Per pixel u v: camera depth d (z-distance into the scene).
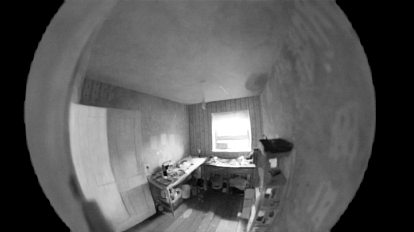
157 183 1.250
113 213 0.554
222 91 1.880
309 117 0.394
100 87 0.922
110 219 0.454
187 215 1.196
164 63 0.874
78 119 0.566
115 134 0.992
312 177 0.262
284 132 0.842
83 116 0.628
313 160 0.302
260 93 2.016
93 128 0.734
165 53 0.728
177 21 0.429
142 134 1.555
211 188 2.113
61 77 0.063
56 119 0.062
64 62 0.056
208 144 2.682
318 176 0.212
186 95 2.050
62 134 0.095
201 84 1.499
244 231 0.686
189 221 1.044
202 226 0.926
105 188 0.652
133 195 0.964
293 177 0.498
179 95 2.017
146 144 1.599
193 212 1.283
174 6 0.320
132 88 1.373
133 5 0.241
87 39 0.149
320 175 0.199
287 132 0.762
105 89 0.997
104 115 0.882
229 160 2.194
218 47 0.695
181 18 0.410
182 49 0.704
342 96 0.116
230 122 2.552
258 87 1.633
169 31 0.501
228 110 2.526
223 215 1.149
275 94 1.062
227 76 1.238
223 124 2.630
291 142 0.658
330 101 0.197
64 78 0.081
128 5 0.227
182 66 0.966
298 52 0.370
